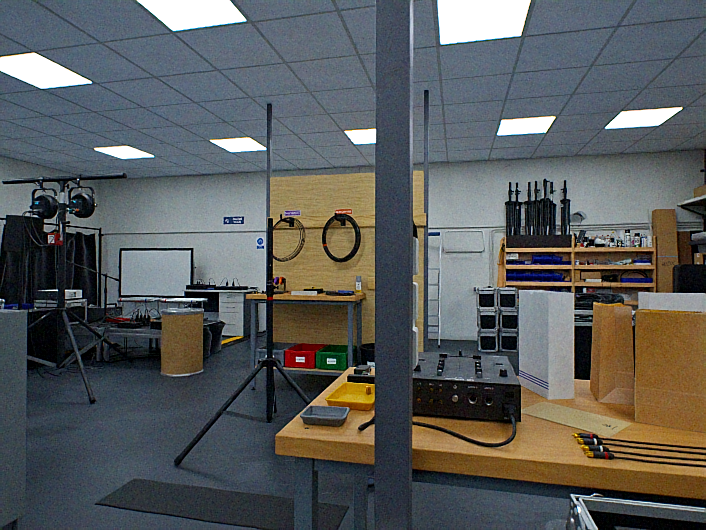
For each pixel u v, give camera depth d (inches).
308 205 169.93
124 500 81.77
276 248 172.78
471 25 117.77
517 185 256.78
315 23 117.06
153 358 209.89
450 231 268.55
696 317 36.37
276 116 189.03
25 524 74.21
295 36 123.69
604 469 29.76
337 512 77.99
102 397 146.74
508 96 166.29
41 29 120.45
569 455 31.49
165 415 129.10
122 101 172.61
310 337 169.28
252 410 133.88
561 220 250.19
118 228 323.44
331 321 167.43
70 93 164.79
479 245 265.34
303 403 140.96
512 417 35.14
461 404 38.59
